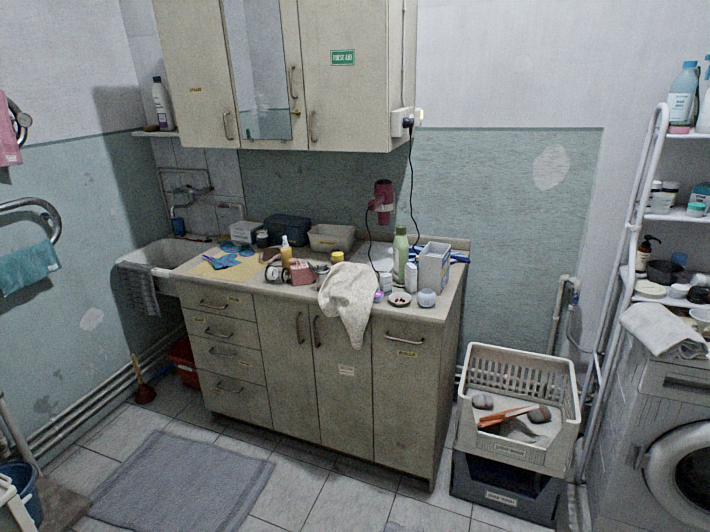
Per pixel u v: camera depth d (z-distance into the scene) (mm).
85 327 2061
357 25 1289
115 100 2061
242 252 1919
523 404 1799
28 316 1811
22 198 1660
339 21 1305
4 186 1667
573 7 1370
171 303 2567
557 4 1382
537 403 1801
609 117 1451
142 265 2020
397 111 1385
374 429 1694
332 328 1563
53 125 1809
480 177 1695
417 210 1856
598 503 1523
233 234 2035
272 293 1582
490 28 1480
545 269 1744
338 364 1625
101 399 2196
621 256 1563
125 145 2141
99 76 1972
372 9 1255
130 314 2297
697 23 1275
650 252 1485
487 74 1540
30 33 1689
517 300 1846
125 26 2056
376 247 1892
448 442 1975
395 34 1341
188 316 1861
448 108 1638
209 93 1589
